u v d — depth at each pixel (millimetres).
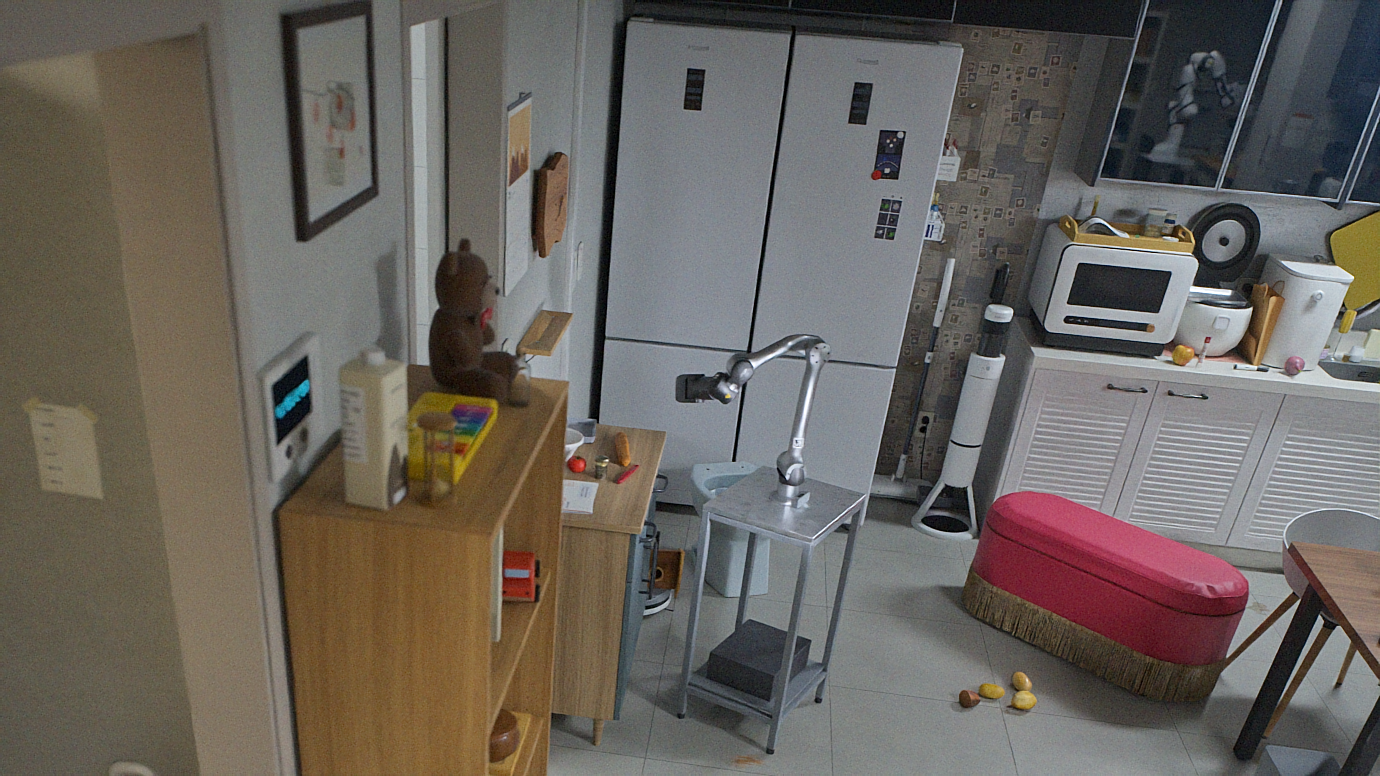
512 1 2759
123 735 2248
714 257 4784
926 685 4318
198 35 1302
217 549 1660
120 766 2197
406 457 1725
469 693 1818
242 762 1869
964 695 4203
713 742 3944
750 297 4847
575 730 3955
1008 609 4606
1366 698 4423
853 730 4050
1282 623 4877
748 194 4636
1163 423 4972
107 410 1879
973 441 5175
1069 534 4374
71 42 1057
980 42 4816
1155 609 4162
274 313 1622
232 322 1484
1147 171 4679
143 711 2208
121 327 1799
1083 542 4335
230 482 1599
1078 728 4141
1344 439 4897
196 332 1490
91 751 2282
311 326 1767
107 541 2014
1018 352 5193
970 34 4806
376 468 1679
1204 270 5063
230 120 1386
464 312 2038
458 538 1675
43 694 2222
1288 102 4480
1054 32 4414
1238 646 4695
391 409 1641
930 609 4801
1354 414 4833
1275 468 5003
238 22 1399
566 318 3626
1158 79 4506
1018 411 5043
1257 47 4401
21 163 1687
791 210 4644
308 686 1859
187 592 1708
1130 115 4584
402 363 1651
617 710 3757
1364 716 4318
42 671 2192
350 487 1710
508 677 2088
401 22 1984
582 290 4543
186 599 1715
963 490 5437
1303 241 5024
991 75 4873
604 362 5089
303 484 1778
